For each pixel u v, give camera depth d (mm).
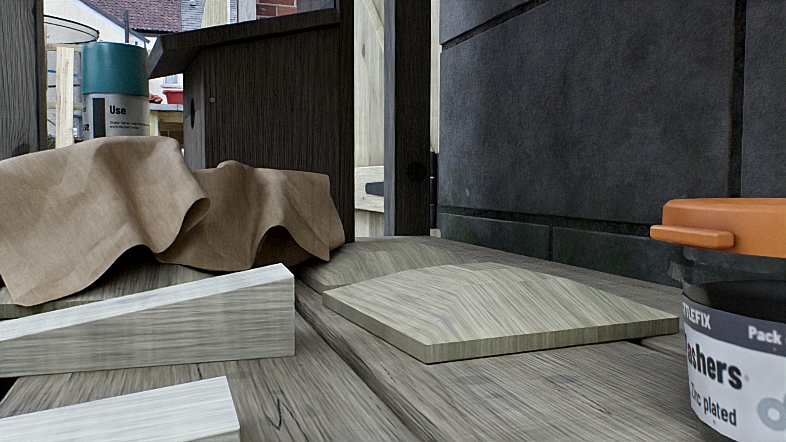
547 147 658
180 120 4535
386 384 219
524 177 702
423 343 231
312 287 390
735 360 144
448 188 895
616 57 554
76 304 313
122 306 238
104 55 633
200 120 541
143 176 371
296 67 555
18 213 342
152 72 594
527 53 692
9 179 341
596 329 260
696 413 163
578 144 608
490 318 252
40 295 310
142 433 143
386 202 805
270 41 544
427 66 778
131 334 226
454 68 870
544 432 169
